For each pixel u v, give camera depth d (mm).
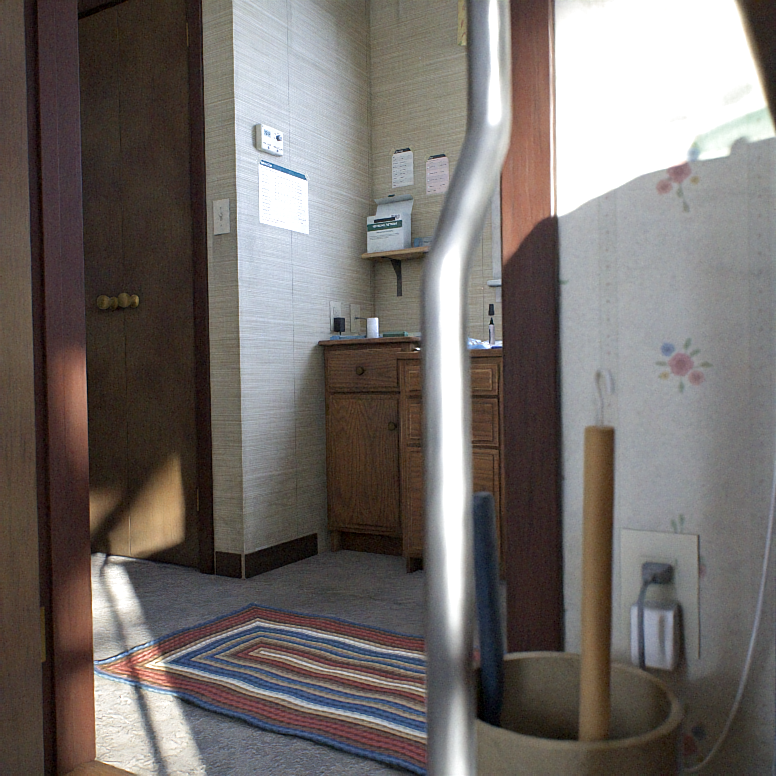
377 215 3091
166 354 2711
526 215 764
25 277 1175
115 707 1555
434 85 3089
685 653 708
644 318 723
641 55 719
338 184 3028
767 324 670
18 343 1164
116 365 2846
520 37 763
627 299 731
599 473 476
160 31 2686
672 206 708
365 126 3200
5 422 1145
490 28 385
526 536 773
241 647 1879
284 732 1416
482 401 2390
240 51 2542
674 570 709
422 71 3115
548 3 748
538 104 755
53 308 1255
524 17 760
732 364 685
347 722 1457
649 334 721
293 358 2776
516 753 495
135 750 1371
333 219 2997
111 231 2841
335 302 2998
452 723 344
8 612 1147
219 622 2066
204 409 2600
